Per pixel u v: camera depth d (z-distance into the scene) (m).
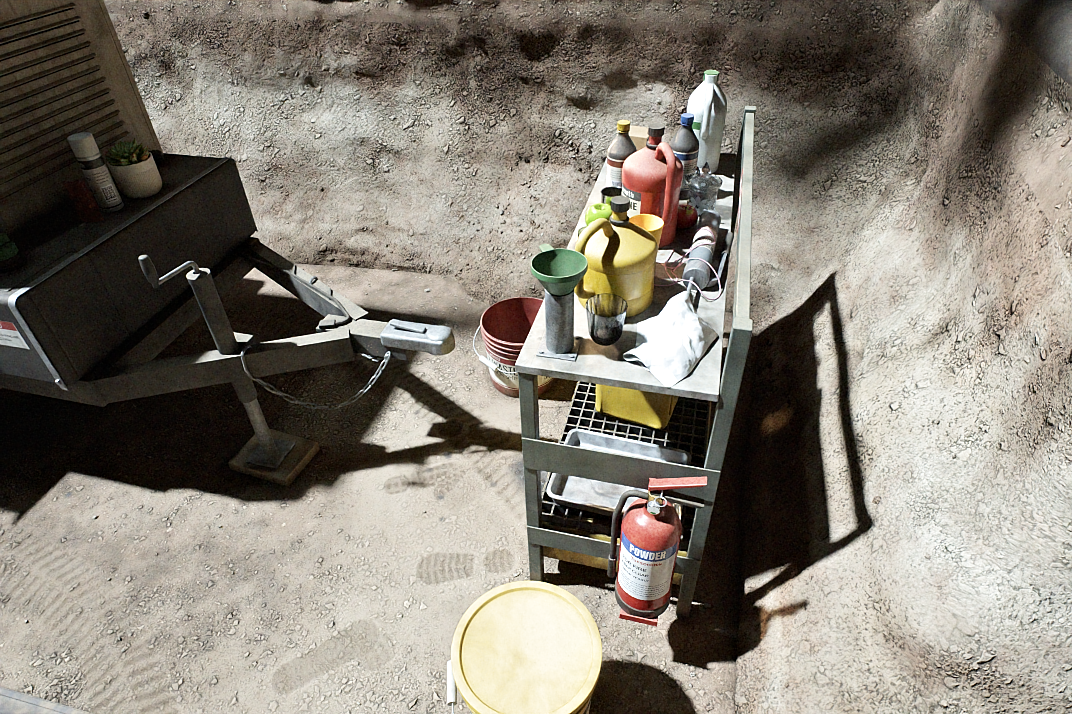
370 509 2.136
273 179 3.345
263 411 2.511
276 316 2.995
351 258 3.301
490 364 2.415
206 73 3.273
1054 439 1.191
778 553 1.794
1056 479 1.172
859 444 1.749
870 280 2.201
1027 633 1.216
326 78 3.182
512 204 3.078
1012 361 1.369
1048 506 1.194
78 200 1.980
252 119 3.296
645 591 1.510
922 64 2.369
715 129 1.996
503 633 1.409
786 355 2.456
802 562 1.693
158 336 2.115
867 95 2.645
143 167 2.071
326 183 3.324
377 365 2.704
